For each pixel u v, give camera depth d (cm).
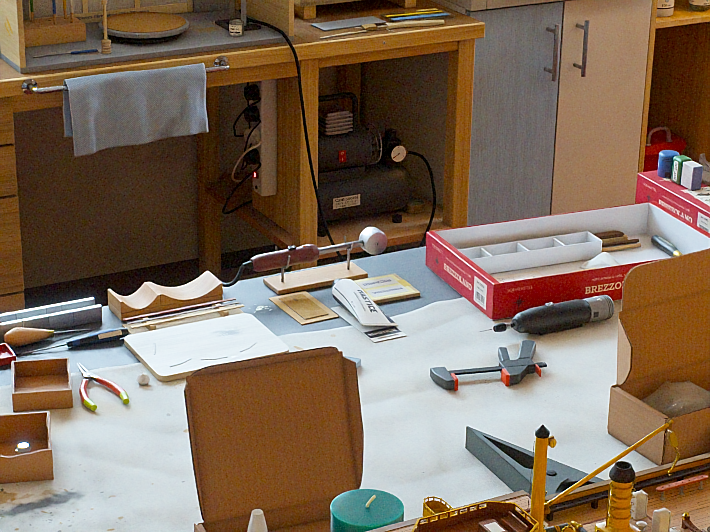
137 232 421.2
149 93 335.6
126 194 416.1
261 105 372.4
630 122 415.9
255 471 182.0
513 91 395.5
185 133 341.3
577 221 264.5
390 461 199.2
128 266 423.3
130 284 425.2
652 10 408.9
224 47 349.6
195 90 339.8
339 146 382.2
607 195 420.4
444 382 216.5
